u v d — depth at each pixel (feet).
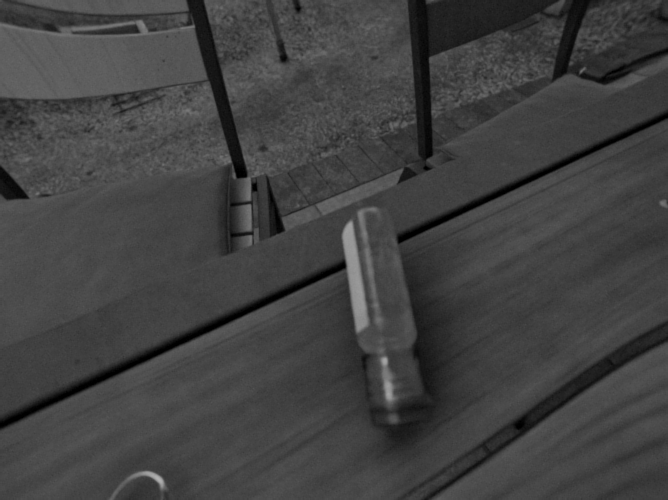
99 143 4.943
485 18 1.914
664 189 0.597
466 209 0.610
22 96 1.762
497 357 0.444
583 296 0.487
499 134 1.975
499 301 0.490
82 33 6.069
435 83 5.429
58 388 0.449
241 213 1.926
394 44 6.271
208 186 1.855
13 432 0.424
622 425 0.394
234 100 5.417
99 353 0.474
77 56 1.684
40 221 1.724
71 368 0.463
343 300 0.503
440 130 4.719
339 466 0.383
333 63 5.950
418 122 2.055
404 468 0.379
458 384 0.428
